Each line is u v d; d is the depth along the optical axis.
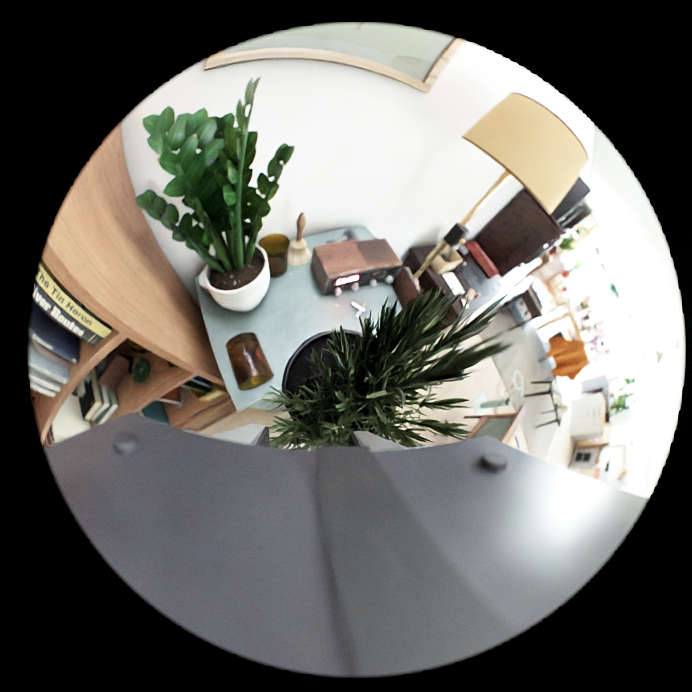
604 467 1.076
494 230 1.176
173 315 0.304
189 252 0.368
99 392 0.205
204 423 0.813
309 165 0.348
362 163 0.405
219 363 0.403
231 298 0.349
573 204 0.503
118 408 0.263
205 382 0.553
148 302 0.202
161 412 0.540
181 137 0.080
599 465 1.232
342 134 0.288
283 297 0.499
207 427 0.959
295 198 0.432
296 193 0.417
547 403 2.008
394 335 0.129
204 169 0.160
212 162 0.167
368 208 0.613
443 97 0.186
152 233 0.226
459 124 0.293
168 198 0.202
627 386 1.383
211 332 0.416
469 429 1.475
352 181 0.461
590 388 2.420
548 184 0.189
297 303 0.505
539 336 2.399
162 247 0.289
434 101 0.205
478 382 1.653
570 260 2.662
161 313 0.247
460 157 0.461
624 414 1.247
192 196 0.171
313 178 0.394
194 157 0.134
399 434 0.128
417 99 0.202
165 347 0.233
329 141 0.298
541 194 0.221
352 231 0.650
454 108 0.225
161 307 0.251
